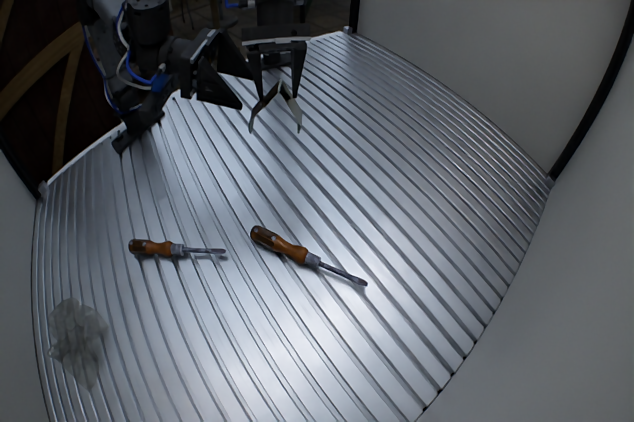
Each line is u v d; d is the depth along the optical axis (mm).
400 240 482
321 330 391
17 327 250
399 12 809
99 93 1063
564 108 479
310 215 506
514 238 488
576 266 198
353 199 536
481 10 560
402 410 322
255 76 369
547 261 305
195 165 571
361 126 656
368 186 549
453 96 785
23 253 365
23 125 664
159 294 404
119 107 533
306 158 587
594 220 203
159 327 374
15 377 178
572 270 204
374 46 963
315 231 488
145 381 325
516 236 490
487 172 594
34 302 340
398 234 488
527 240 487
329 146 611
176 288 414
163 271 429
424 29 768
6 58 413
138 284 410
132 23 272
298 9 3501
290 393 347
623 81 222
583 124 424
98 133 1164
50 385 256
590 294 140
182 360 348
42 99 728
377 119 676
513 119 652
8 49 403
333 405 330
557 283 227
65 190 525
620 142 191
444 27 700
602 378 69
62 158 968
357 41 978
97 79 1010
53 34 627
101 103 1103
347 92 743
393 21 854
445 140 648
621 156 177
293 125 650
